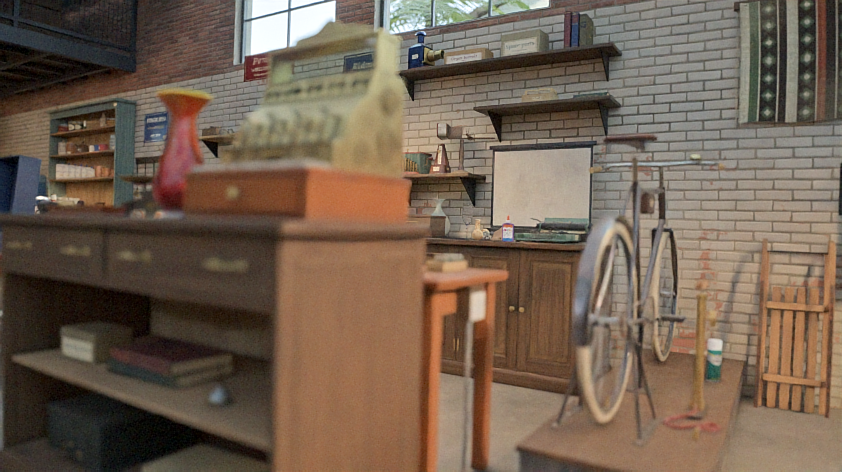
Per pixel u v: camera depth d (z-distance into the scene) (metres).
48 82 6.651
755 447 2.347
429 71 3.971
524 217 3.688
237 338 2.067
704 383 2.597
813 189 2.944
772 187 3.046
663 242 2.783
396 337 1.558
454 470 2.085
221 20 5.393
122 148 6.013
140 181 2.108
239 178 1.395
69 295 2.072
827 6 2.879
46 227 1.721
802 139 2.966
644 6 3.390
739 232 3.131
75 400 1.967
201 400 1.524
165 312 2.294
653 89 3.367
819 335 2.926
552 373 3.137
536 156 3.645
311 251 1.268
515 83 3.831
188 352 1.767
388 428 1.540
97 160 6.503
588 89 3.572
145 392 1.572
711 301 3.207
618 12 3.471
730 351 3.154
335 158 1.378
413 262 1.612
